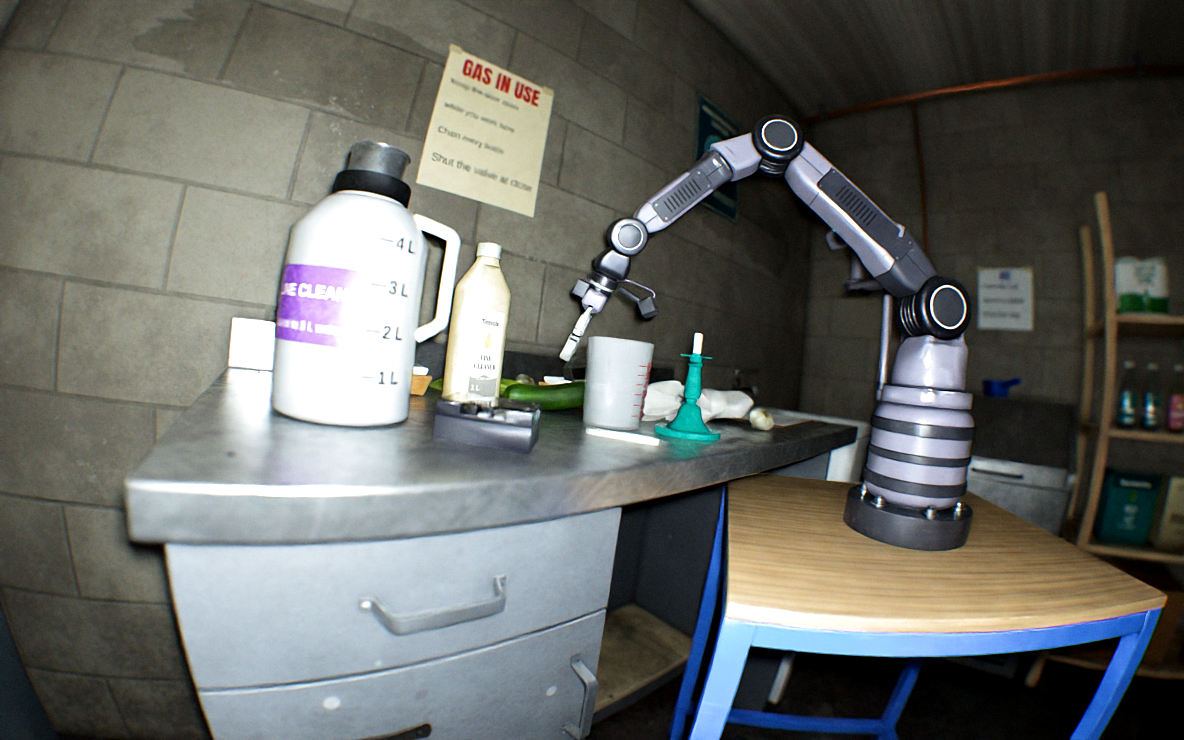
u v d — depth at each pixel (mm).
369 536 250
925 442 479
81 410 435
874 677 1017
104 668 379
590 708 387
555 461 397
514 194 996
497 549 353
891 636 295
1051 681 716
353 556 272
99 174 435
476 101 912
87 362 446
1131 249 909
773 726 765
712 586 852
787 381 1973
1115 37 703
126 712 381
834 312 1974
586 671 405
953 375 488
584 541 418
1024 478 883
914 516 460
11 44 234
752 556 452
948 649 274
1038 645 238
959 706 777
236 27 554
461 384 593
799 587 374
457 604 327
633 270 1262
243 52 575
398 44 777
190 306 574
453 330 607
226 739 183
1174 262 753
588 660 430
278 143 652
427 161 852
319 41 668
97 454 452
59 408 405
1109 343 801
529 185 1021
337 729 246
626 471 402
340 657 257
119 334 487
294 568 243
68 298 417
